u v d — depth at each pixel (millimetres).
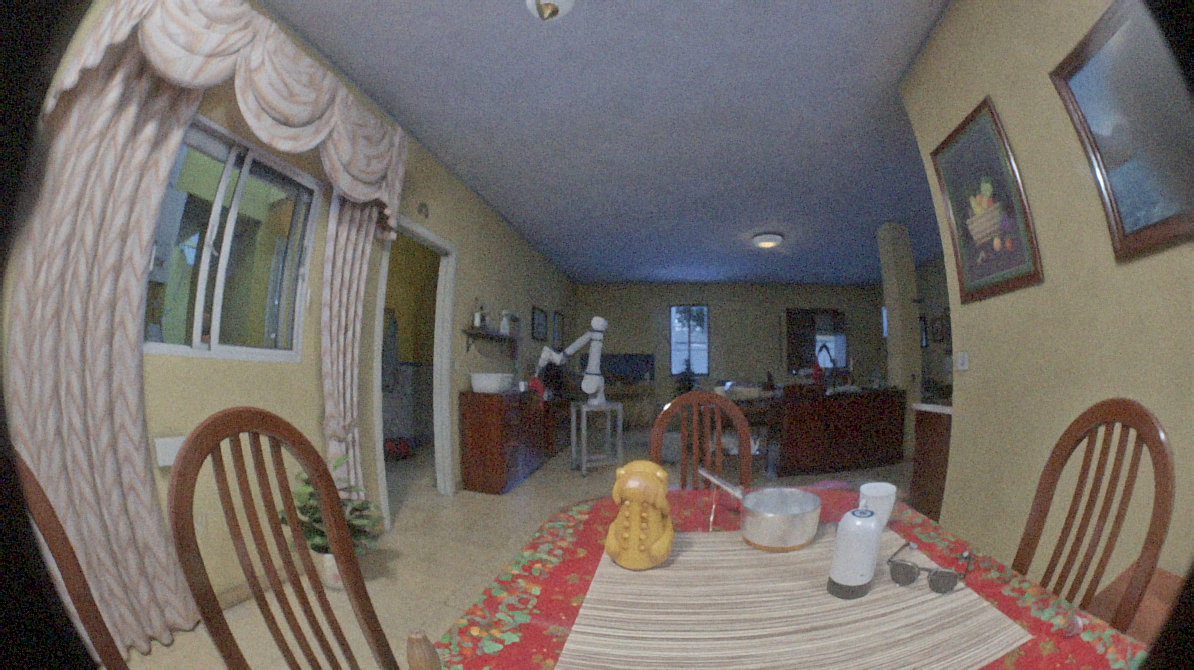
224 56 570
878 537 406
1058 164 580
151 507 466
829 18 1220
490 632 373
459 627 369
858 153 2388
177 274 3382
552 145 2617
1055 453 316
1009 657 145
